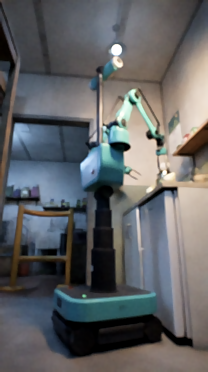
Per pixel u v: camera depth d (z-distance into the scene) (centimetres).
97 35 244.4
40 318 158.8
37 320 154.1
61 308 118.6
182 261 125.8
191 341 118.2
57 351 106.7
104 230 139.8
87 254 236.3
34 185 562.3
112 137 143.3
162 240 137.6
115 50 224.4
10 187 537.8
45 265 510.7
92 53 267.3
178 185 136.8
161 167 236.1
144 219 175.8
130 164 272.2
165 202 135.4
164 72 295.1
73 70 293.1
